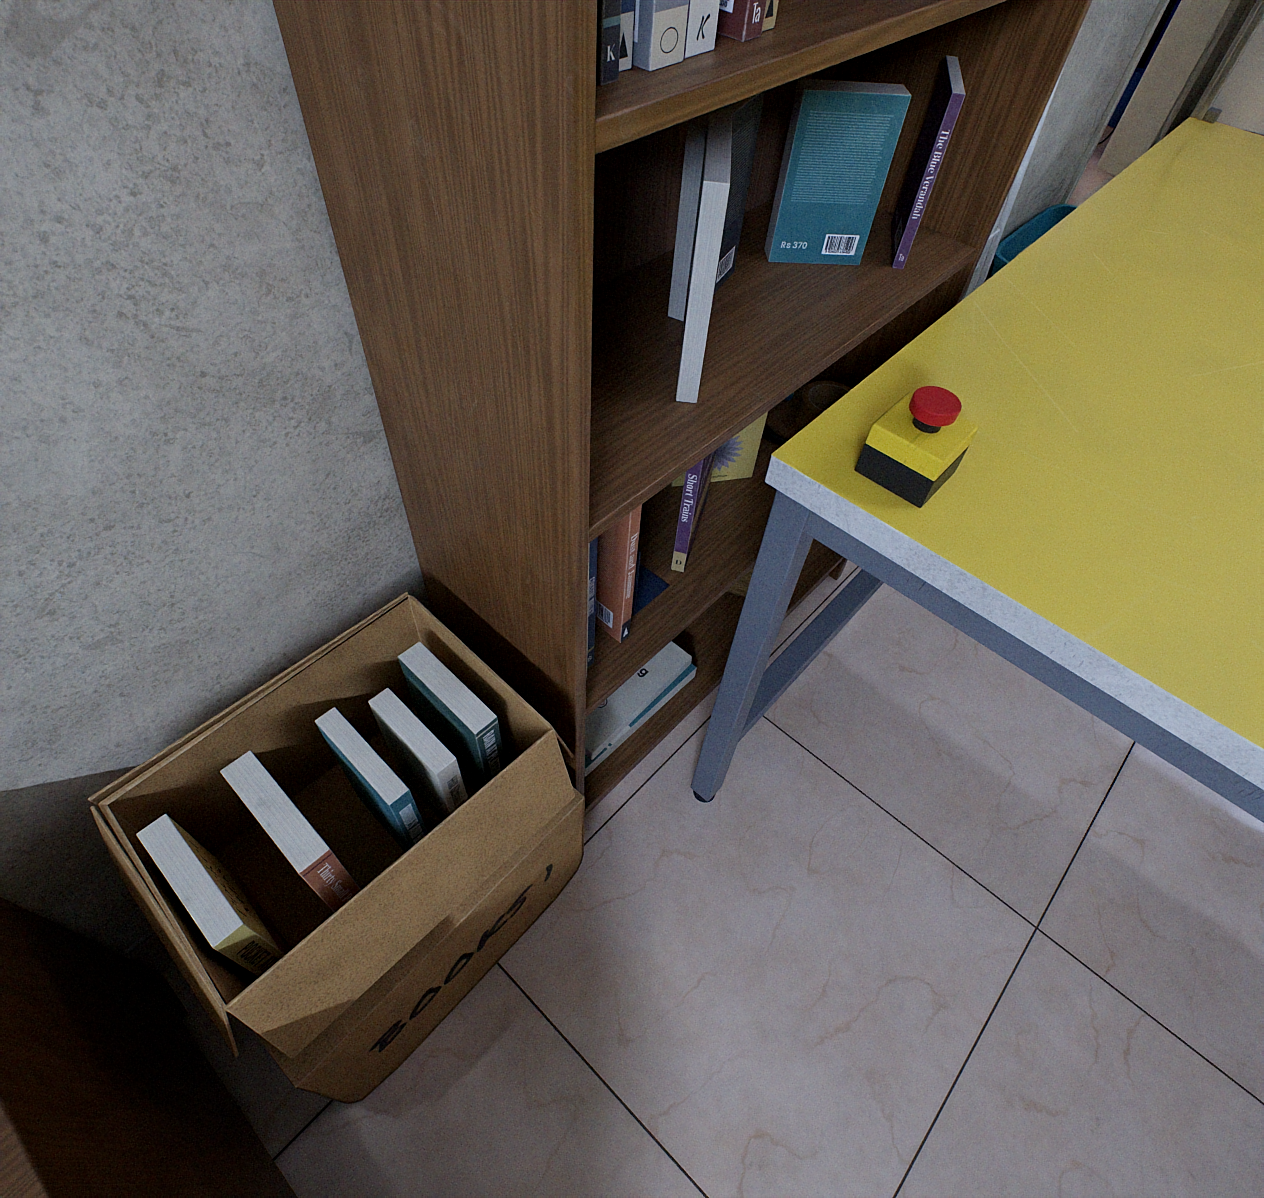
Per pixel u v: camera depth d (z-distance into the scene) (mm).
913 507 643
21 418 537
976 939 1151
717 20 467
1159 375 795
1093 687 594
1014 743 1370
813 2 563
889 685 1430
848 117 830
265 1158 872
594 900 1150
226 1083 978
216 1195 688
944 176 997
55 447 565
